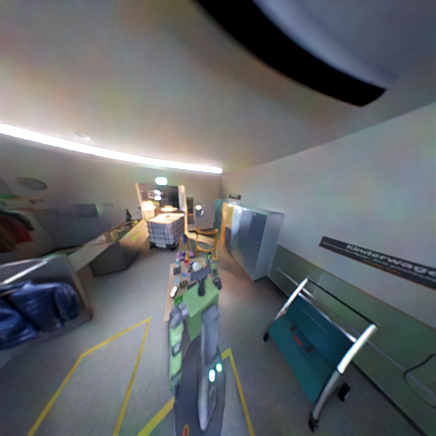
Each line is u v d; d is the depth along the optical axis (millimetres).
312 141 1424
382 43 635
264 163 2402
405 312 1227
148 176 3721
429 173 1078
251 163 2415
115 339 1621
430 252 1098
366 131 1287
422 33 645
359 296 1400
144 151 1972
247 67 620
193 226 5038
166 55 600
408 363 1292
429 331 1175
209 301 831
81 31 607
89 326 1778
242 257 2725
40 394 1400
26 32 683
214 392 1009
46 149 2935
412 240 1135
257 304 2015
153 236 3331
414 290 1171
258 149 1607
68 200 3297
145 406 1244
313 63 576
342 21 542
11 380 1516
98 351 1554
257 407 1251
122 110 1000
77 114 1198
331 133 1284
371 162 1252
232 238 3170
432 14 600
